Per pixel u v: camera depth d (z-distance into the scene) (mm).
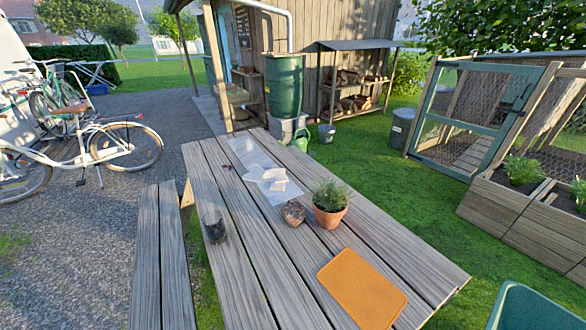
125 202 2149
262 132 1819
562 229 1355
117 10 27864
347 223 912
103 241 1732
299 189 1122
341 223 913
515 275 1423
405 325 587
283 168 1301
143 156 3004
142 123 4219
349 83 3761
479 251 1586
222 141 1676
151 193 1578
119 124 2265
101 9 26263
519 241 1566
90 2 24393
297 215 916
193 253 1618
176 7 4307
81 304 1318
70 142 3478
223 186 1161
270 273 725
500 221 1635
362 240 843
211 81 5711
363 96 4139
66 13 23602
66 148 3282
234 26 3789
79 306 1308
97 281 1443
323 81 3765
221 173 1274
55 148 3290
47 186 2416
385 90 6503
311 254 785
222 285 692
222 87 2935
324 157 2877
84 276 1476
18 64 3257
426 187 2266
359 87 4304
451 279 980
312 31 3228
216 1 4317
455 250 1597
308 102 3804
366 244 827
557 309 785
